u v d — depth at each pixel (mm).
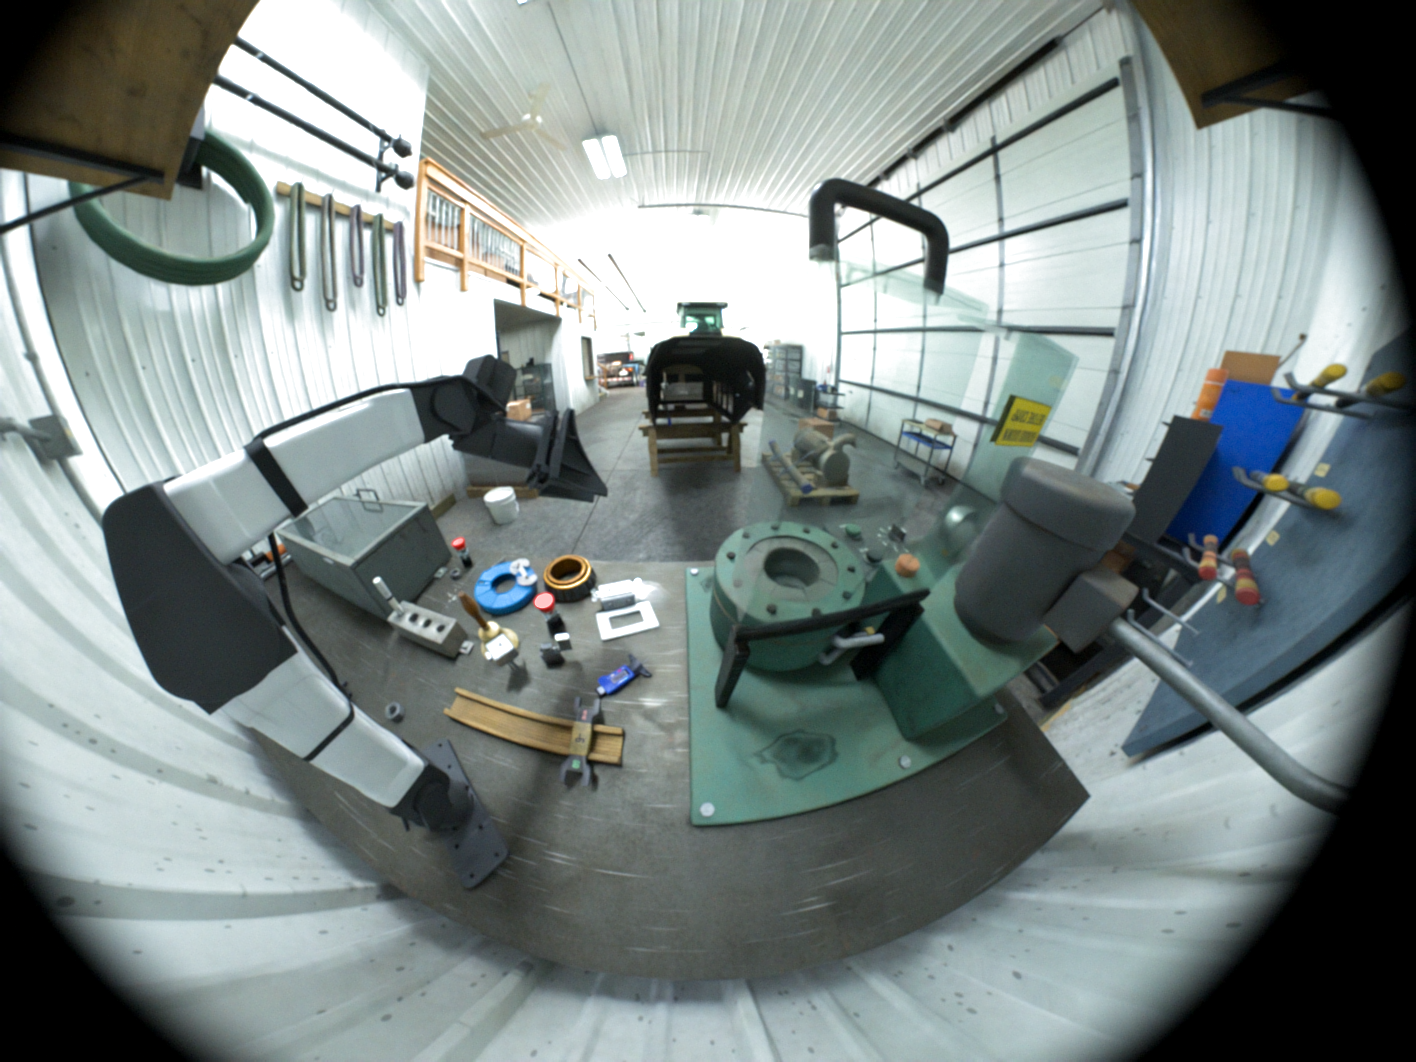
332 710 64
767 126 1913
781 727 240
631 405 7919
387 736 98
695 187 3851
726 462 3474
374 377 1456
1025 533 118
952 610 201
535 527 2231
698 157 2853
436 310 2030
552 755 224
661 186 3825
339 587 357
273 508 62
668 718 291
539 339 5905
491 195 3077
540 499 2718
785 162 2675
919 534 1701
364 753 68
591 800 172
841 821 113
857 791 132
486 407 287
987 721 125
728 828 137
